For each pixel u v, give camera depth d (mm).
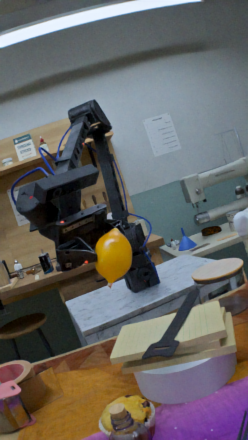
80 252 550
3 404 447
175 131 2504
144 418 353
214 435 334
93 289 1848
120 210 1031
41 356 2446
